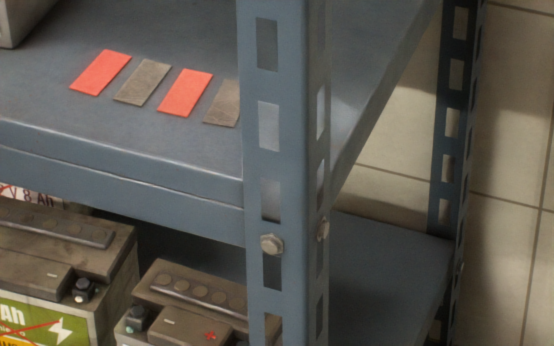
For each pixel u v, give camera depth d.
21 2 0.878
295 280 0.791
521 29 1.157
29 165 0.820
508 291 1.343
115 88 0.857
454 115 1.237
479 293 1.359
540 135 1.216
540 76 1.178
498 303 1.358
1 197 1.173
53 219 1.146
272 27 0.902
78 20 0.910
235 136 0.823
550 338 1.362
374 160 1.303
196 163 0.805
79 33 0.899
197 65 0.874
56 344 1.135
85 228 1.139
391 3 0.921
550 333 1.357
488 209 1.289
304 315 0.808
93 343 1.120
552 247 1.289
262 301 0.812
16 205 1.166
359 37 0.894
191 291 1.052
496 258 1.323
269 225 0.771
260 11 0.682
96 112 0.840
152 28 0.903
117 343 1.055
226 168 0.802
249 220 0.774
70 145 0.797
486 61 1.189
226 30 0.900
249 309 0.820
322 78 0.723
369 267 1.255
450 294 1.331
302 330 0.815
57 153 0.805
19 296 1.111
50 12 0.917
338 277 1.246
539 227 1.280
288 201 0.754
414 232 1.288
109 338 1.141
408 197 1.316
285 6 0.674
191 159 0.808
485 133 1.237
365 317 1.211
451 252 1.268
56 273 1.108
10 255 1.123
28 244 1.132
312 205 0.762
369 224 1.296
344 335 1.196
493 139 1.237
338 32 0.898
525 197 1.265
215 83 0.860
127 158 0.787
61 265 1.114
